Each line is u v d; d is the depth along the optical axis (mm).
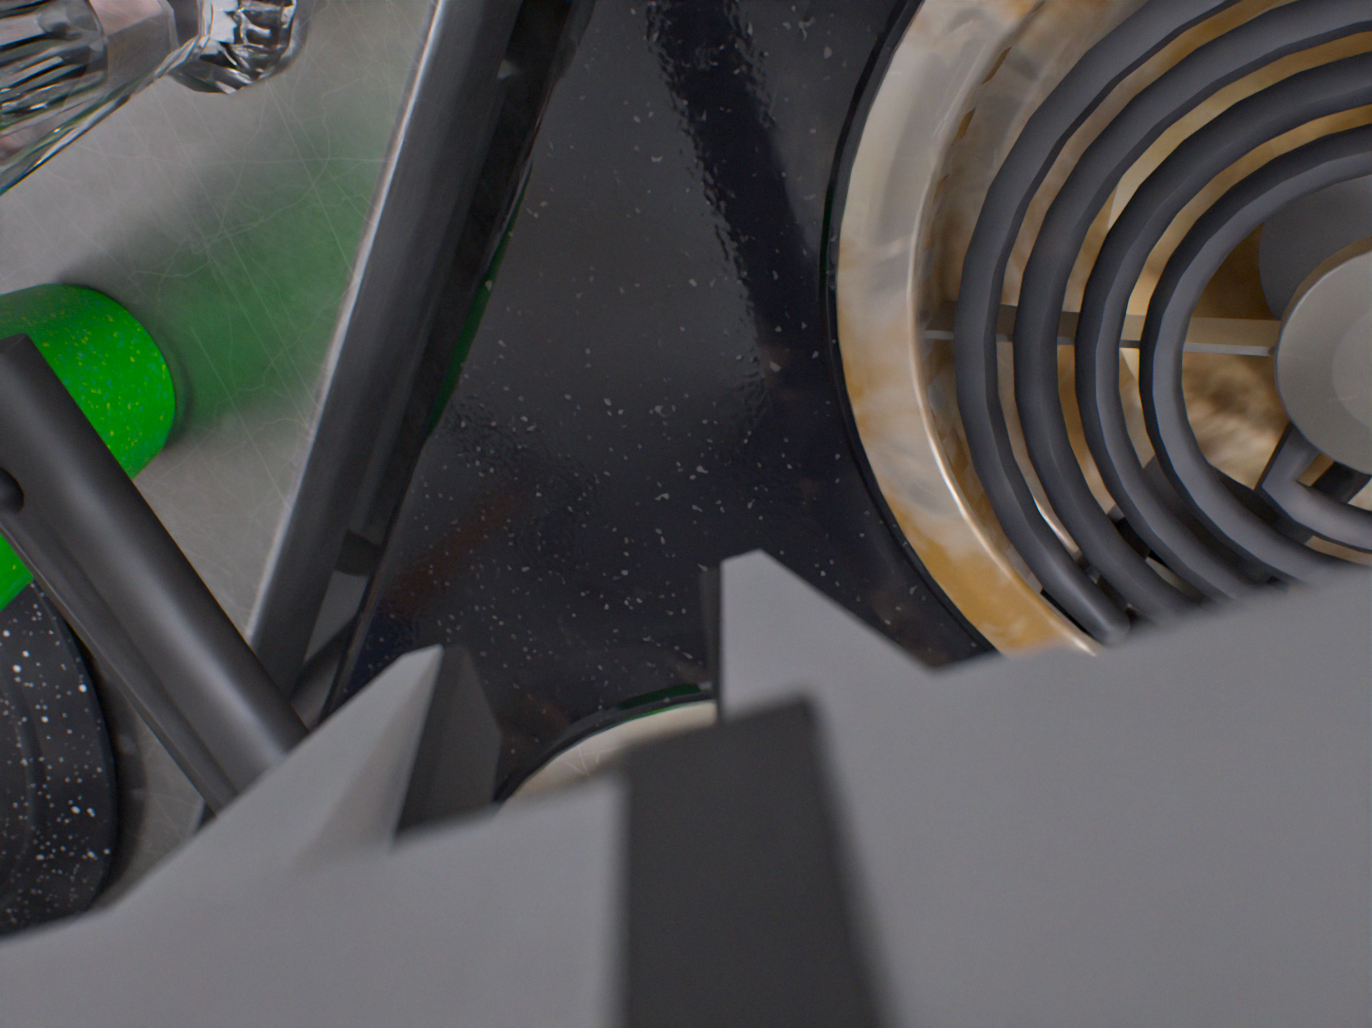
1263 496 257
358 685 391
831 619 92
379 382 374
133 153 335
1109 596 287
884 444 291
